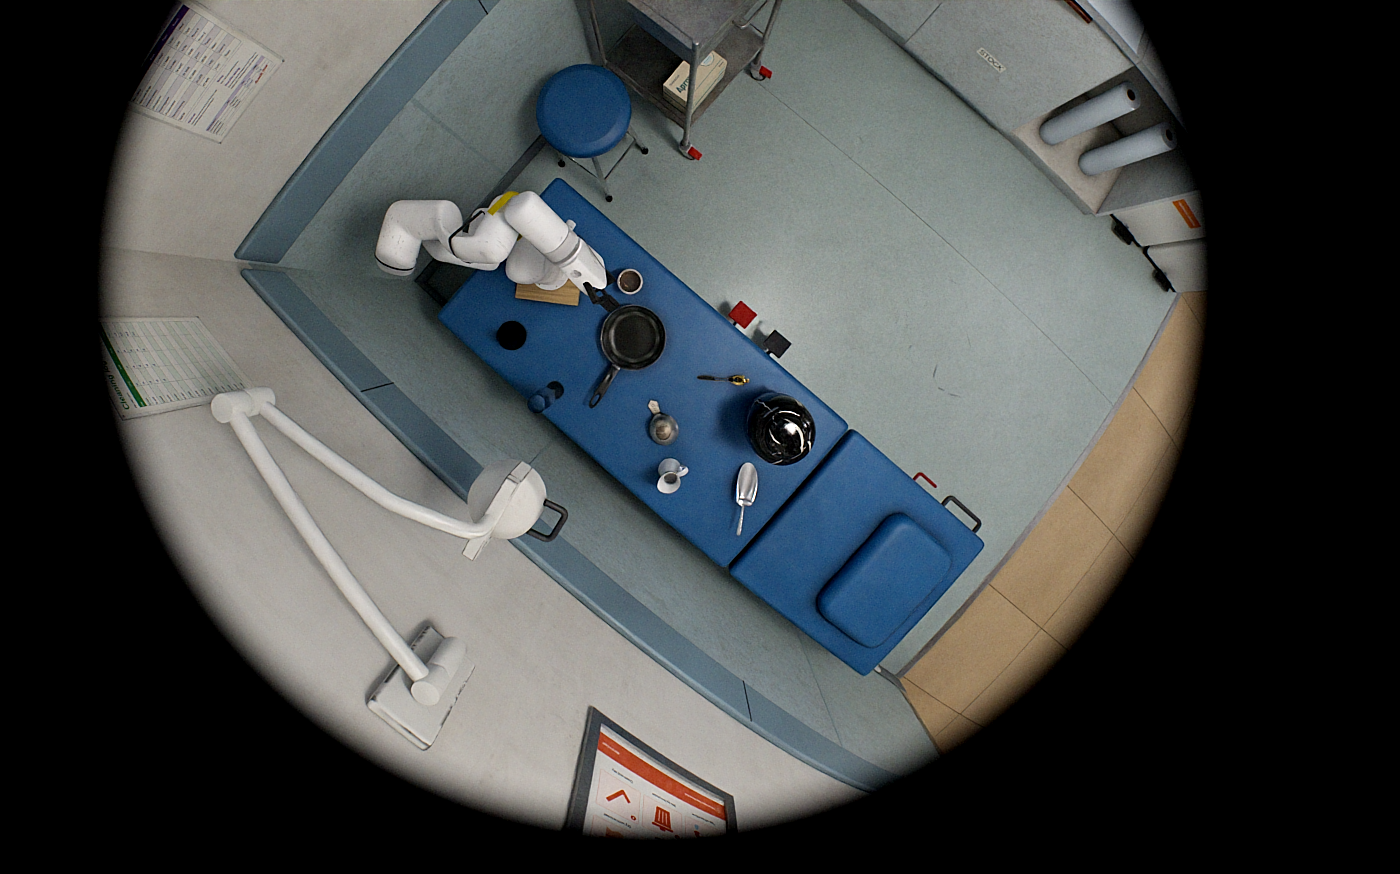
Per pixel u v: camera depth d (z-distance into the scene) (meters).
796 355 2.099
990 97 1.916
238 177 0.971
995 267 2.089
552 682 0.775
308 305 1.199
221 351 0.839
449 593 0.794
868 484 1.482
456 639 0.640
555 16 1.549
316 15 0.869
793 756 1.000
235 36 0.748
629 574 1.298
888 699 1.717
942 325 2.085
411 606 0.711
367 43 1.026
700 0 1.283
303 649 0.516
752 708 1.061
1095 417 2.039
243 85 0.832
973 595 2.018
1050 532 2.021
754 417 1.299
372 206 1.469
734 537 1.487
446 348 1.719
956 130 2.123
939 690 2.000
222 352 0.839
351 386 1.071
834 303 2.104
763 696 1.143
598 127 1.598
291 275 1.297
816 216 2.124
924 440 2.064
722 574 1.764
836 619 1.404
